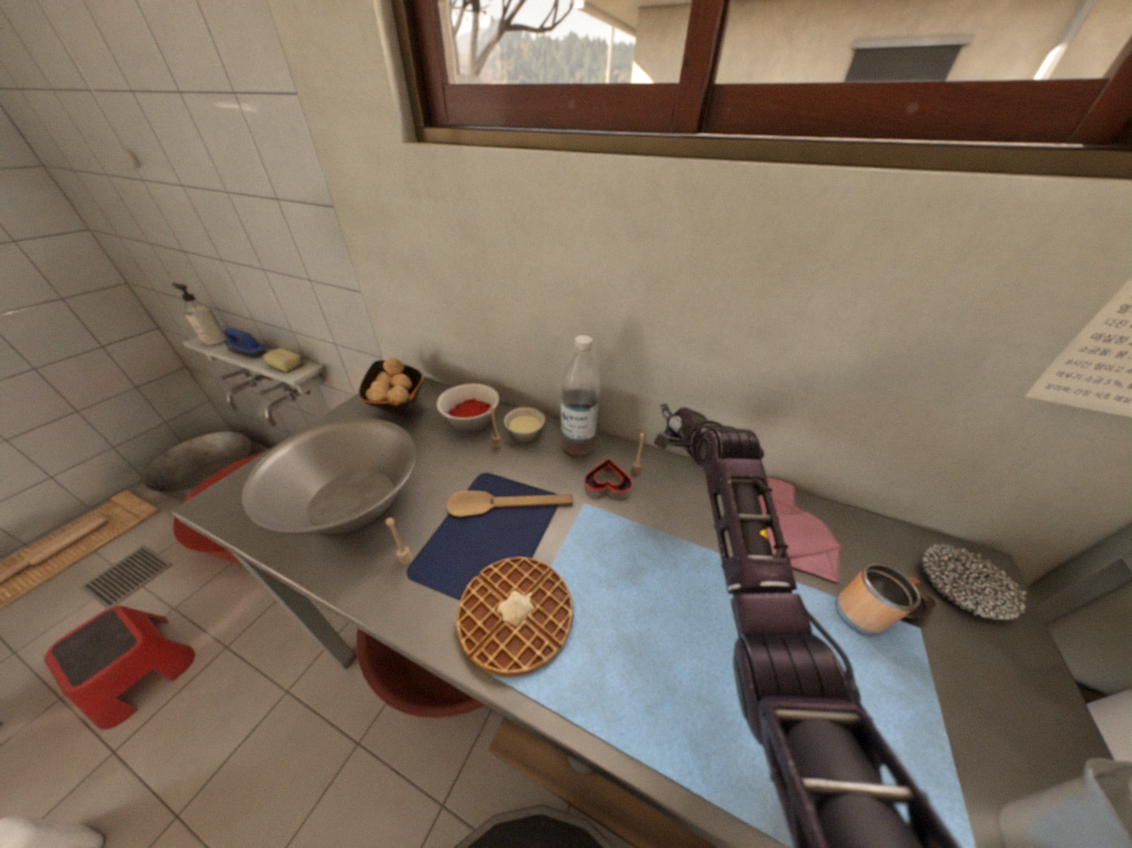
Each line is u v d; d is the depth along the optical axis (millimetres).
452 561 663
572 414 798
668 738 479
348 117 760
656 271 678
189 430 1945
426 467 838
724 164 554
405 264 913
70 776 1043
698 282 659
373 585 629
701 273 649
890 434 669
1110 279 464
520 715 497
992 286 509
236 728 1124
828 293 590
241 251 1154
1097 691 786
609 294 740
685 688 521
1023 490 632
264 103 824
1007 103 478
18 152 1299
